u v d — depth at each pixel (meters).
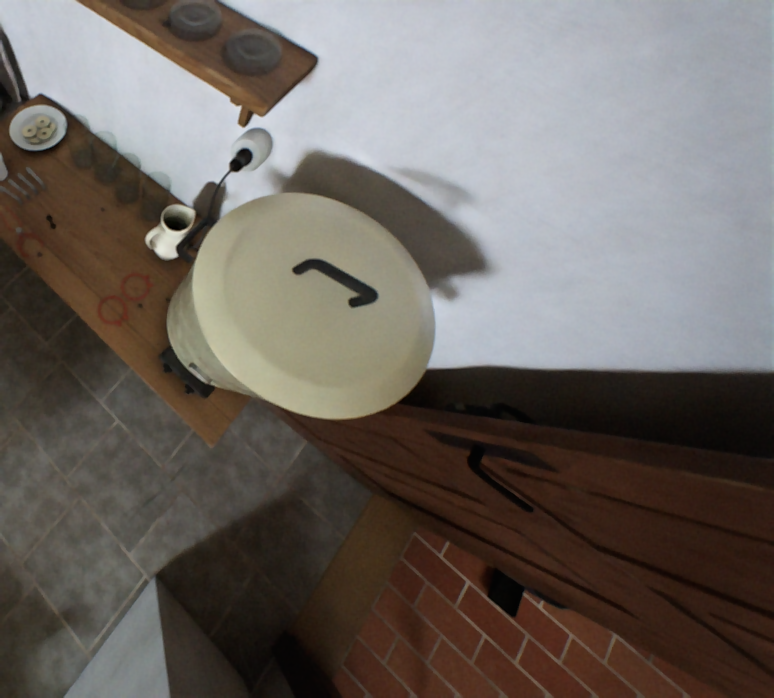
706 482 0.286
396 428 0.650
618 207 0.310
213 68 0.396
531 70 0.287
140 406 1.471
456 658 1.157
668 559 0.409
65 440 1.431
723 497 0.287
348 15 0.351
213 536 1.298
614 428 0.475
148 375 0.752
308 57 0.398
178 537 1.300
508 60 0.292
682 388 0.378
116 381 1.511
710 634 0.469
